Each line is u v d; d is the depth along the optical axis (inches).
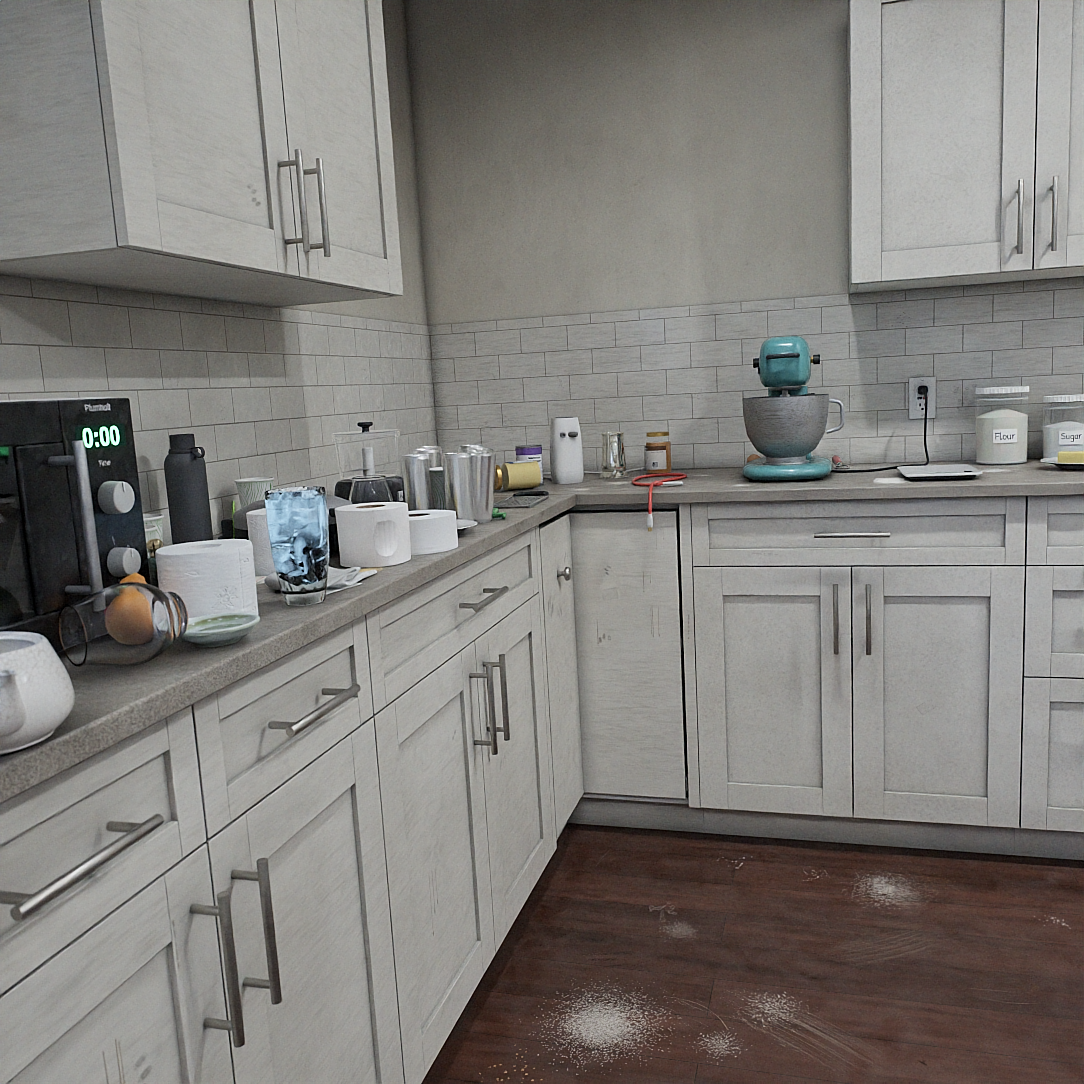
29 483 40.11
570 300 118.20
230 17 61.50
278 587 54.29
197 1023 40.09
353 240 77.17
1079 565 86.56
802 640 94.18
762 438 97.69
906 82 93.38
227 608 45.71
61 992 33.07
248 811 43.79
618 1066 68.13
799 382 96.15
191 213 57.05
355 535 60.50
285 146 67.01
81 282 65.16
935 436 109.33
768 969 78.35
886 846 97.54
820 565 92.29
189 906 39.66
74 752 32.39
